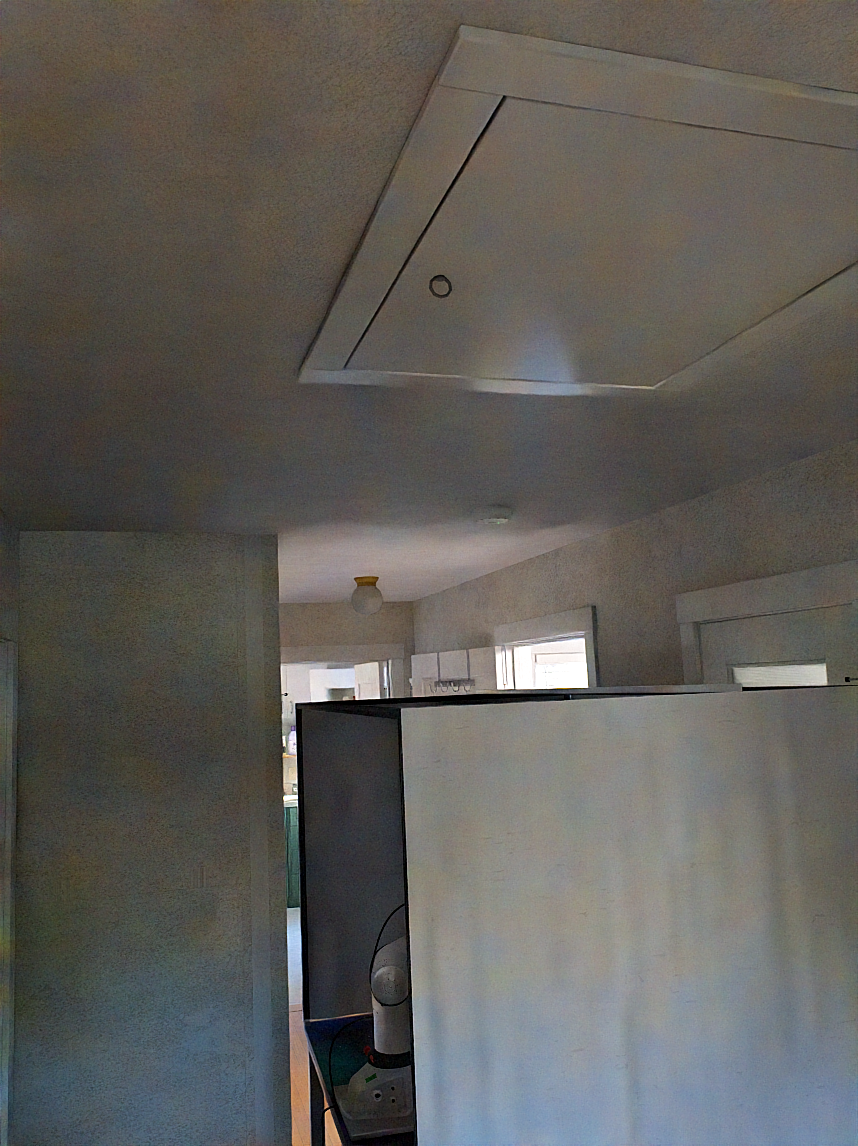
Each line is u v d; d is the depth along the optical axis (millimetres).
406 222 1060
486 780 1681
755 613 2560
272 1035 2979
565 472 2436
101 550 2987
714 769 1799
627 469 2432
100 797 2889
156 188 992
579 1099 1645
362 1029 3051
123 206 1025
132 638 2979
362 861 3266
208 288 1241
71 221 1052
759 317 1396
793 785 1834
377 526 3125
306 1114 4071
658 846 1748
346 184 1000
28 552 2923
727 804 1802
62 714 2889
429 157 932
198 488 2435
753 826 1805
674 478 2569
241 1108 2887
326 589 5007
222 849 2972
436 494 2644
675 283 1262
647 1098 1686
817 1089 1757
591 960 1688
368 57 801
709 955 1739
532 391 1698
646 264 1200
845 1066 1789
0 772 2611
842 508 2259
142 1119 2803
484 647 4664
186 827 2950
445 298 1278
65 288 1222
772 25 783
